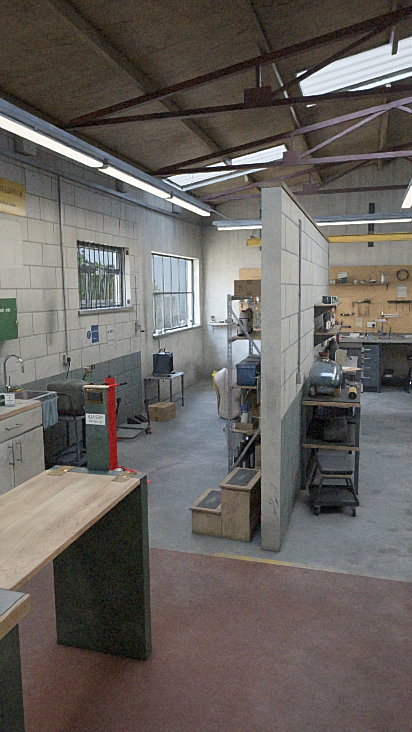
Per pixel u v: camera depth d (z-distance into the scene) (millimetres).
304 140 6824
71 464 5198
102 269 6689
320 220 8476
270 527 3644
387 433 6565
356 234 8683
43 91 4447
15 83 4228
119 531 2542
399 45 5039
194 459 5662
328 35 4073
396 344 8906
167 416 7339
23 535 1903
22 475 4130
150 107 5184
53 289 5561
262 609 3000
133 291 7476
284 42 4404
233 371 7296
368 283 9496
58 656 2637
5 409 4038
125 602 2582
